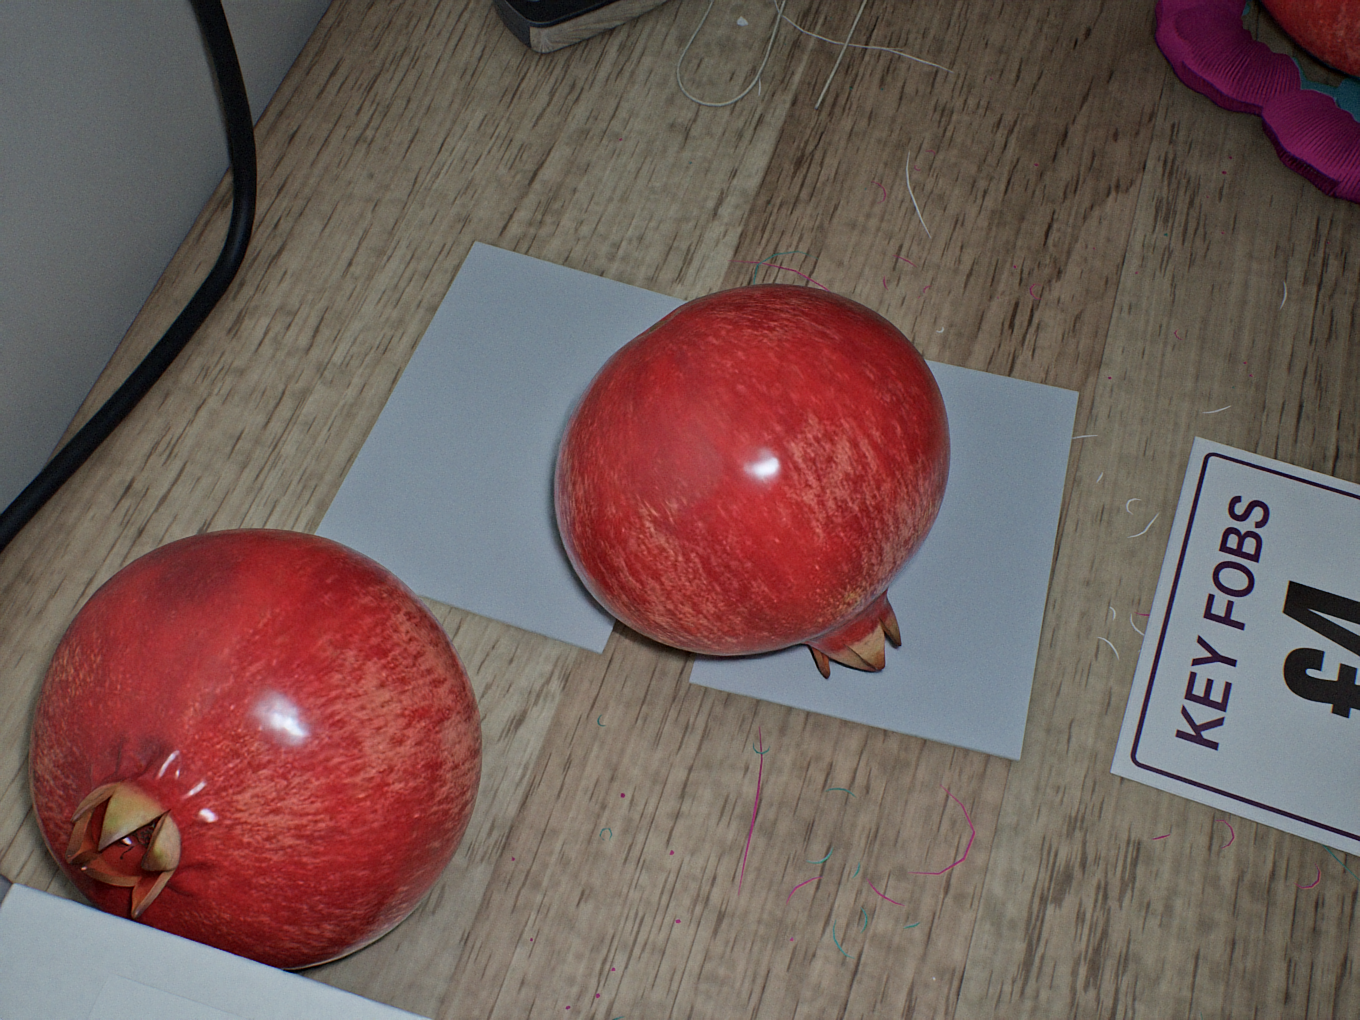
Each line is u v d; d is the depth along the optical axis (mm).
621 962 373
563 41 521
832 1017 367
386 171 498
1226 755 401
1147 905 382
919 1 539
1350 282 480
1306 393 459
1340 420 454
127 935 298
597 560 362
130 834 318
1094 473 444
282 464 442
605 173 498
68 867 331
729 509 341
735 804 393
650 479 347
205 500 436
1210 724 405
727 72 521
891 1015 368
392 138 505
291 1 520
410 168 498
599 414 362
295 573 326
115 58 431
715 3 538
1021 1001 370
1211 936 378
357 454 444
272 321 467
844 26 533
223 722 309
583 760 399
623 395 358
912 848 388
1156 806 394
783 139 506
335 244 482
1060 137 508
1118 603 423
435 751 327
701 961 374
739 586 348
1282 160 496
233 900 317
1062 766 399
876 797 395
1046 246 485
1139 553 431
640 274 478
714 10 536
